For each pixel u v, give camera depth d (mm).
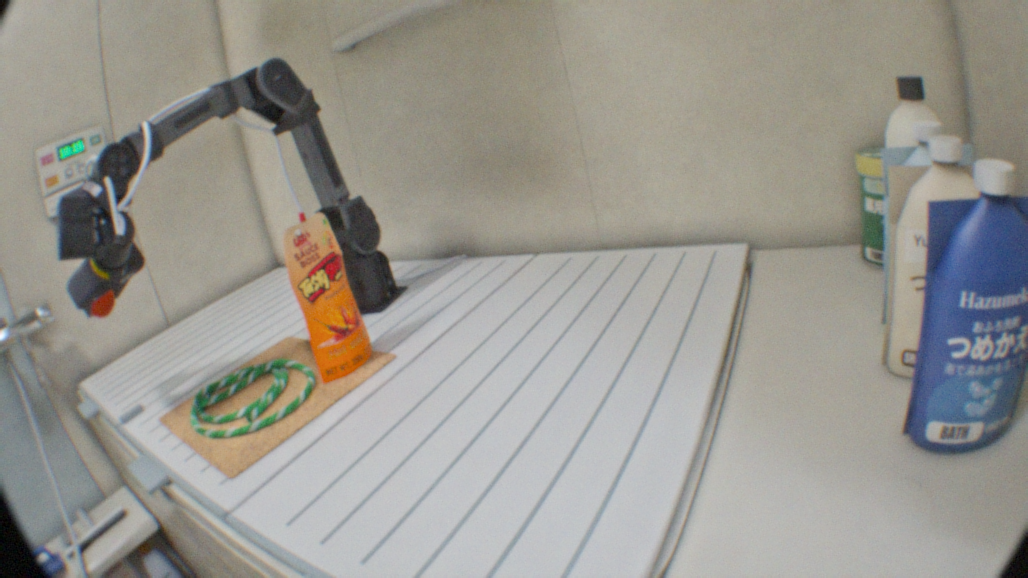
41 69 691
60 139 770
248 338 848
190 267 1111
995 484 220
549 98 845
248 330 890
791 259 700
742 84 697
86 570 556
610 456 400
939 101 549
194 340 901
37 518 597
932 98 554
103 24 829
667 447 392
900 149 402
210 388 628
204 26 1109
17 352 654
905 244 352
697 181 785
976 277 236
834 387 412
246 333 876
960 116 537
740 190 757
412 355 660
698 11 685
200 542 514
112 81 884
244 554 386
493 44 852
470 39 867
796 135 686
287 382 637
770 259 719
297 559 333
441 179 1002
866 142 635
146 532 718
